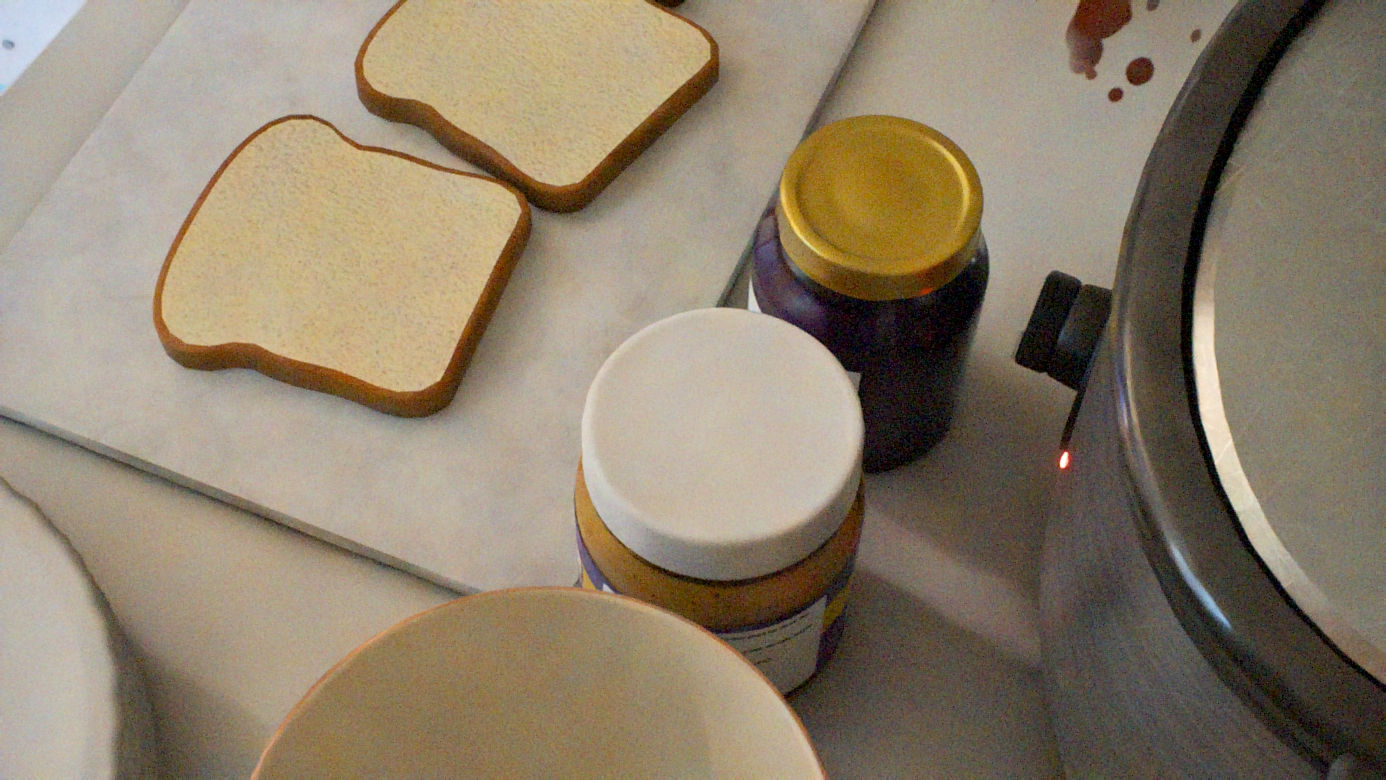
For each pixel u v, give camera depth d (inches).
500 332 28.75
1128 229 21.12
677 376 23.30
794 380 23.30
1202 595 18.81
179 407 27.99
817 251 24.58
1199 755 20.49
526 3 31.41
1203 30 32.57
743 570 22.65
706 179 30.28
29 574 24.41
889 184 25.15
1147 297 20.45
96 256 29.33
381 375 27.73
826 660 25.93
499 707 22.51
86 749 23.15
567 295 29.11
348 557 27.25
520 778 22.78
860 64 32.06
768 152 30.58
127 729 23.55
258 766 20.69
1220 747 20.04
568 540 27.00
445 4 31.37
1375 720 18.04
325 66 31.33
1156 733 21.16
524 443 27.79
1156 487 19.32
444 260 28.77
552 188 29.49
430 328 28.15
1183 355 20.47
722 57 31.57
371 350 27.94
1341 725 18.05
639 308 29.01
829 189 25.15
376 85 30.48
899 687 26.38
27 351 28.44
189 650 26.48
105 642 23.84
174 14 32.37
